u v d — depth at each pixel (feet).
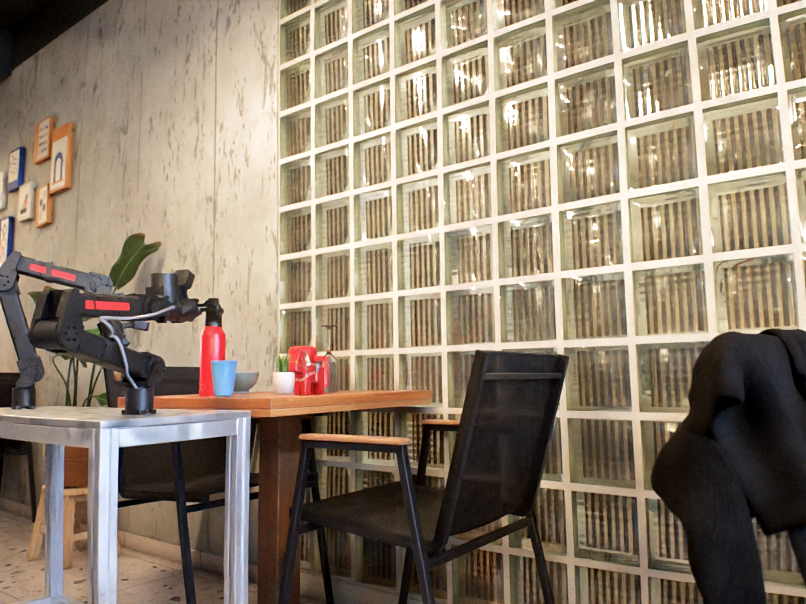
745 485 3.310
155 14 10.821
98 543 3.952
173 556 9.286
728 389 3.254
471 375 4.555
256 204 8.848
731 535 3.163
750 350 3.436
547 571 5.865
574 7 6.248
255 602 7.511
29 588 7.891
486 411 4.848
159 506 9.620
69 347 4.102
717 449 3.322
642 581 5.444
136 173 10.745
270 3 9.002
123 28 11.442
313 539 7.729
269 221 8.661
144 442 4.279
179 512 6.164
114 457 4.089
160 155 10.355
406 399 6.462
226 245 9.171
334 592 7.441
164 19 10.632
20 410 5.558
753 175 5.188
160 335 9.960
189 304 5.300
